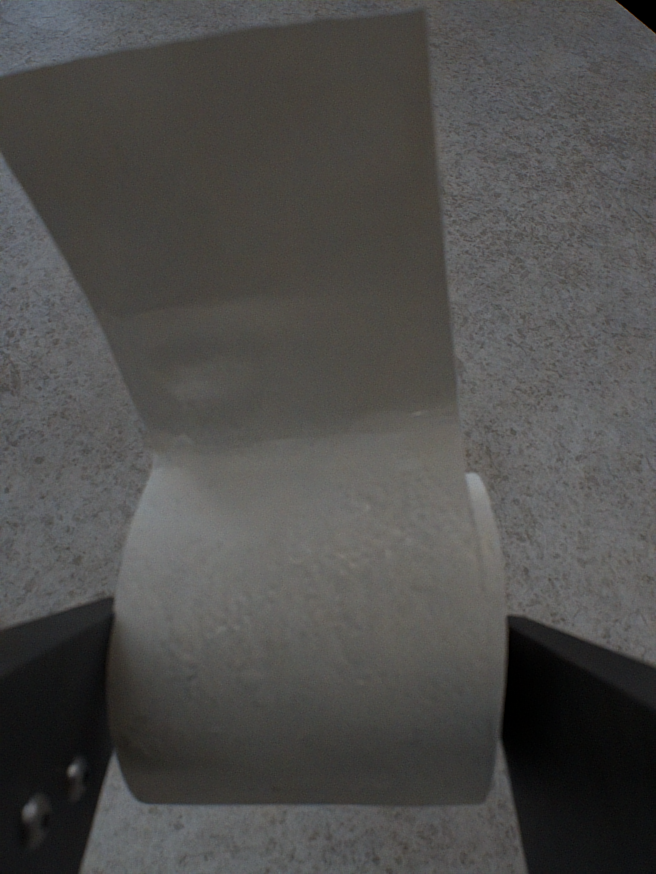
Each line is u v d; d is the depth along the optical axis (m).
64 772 0.089
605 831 0.077
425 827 0.292
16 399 0.390
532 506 0.382
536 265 0.488
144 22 0.618
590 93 0.620
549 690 0.098
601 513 0.384
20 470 0.366
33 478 0.364
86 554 0.344
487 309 0.460
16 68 0.563
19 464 0.368
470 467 0.392
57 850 0.087
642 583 0.363
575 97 0.614
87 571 0.340
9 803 0.072
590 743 0.083
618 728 0.076
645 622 0.351
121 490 0.365
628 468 0.402
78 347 0.413
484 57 0.637
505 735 0.117
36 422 0.383
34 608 0.327
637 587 0.361
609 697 0.079
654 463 0.405
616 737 0.076
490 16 0.681
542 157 0.559
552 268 0.488
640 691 0.076
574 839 0.085
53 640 0.086
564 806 0.089
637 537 0.378
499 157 0.554
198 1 0.647
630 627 0.349
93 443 0.379
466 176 0.536
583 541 0.373
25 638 0.087
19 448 0.373
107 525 0.354
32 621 0.099
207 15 0.634
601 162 0.563
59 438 0.379
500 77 0.620
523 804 0.105
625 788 0.073
